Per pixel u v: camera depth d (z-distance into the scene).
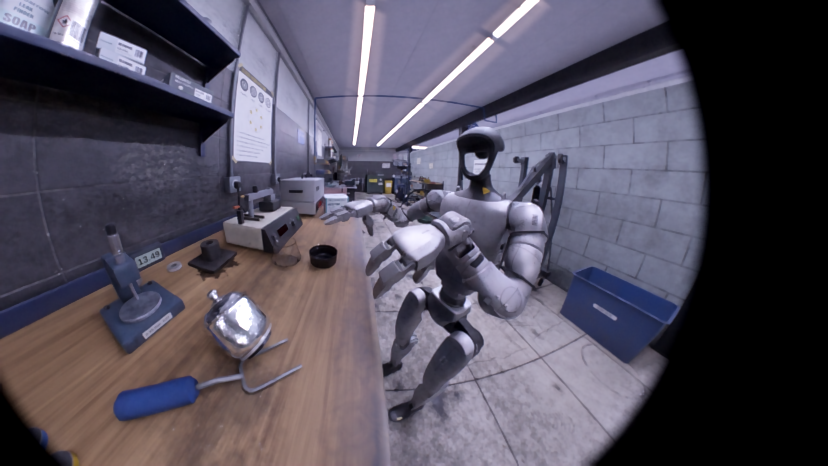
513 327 0.541
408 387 0.448
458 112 2.304
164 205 0.382
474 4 0.476
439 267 0.387
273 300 0.279
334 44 1.161
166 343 0.128
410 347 0.491
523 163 1.045
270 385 0.117
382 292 0.213
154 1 0.144
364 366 0.147
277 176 1.193
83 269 0.131
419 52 1.116
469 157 2.374
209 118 0.459
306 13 0.803
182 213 0.453
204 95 0.371
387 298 1.179
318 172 2.674
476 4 0.470
